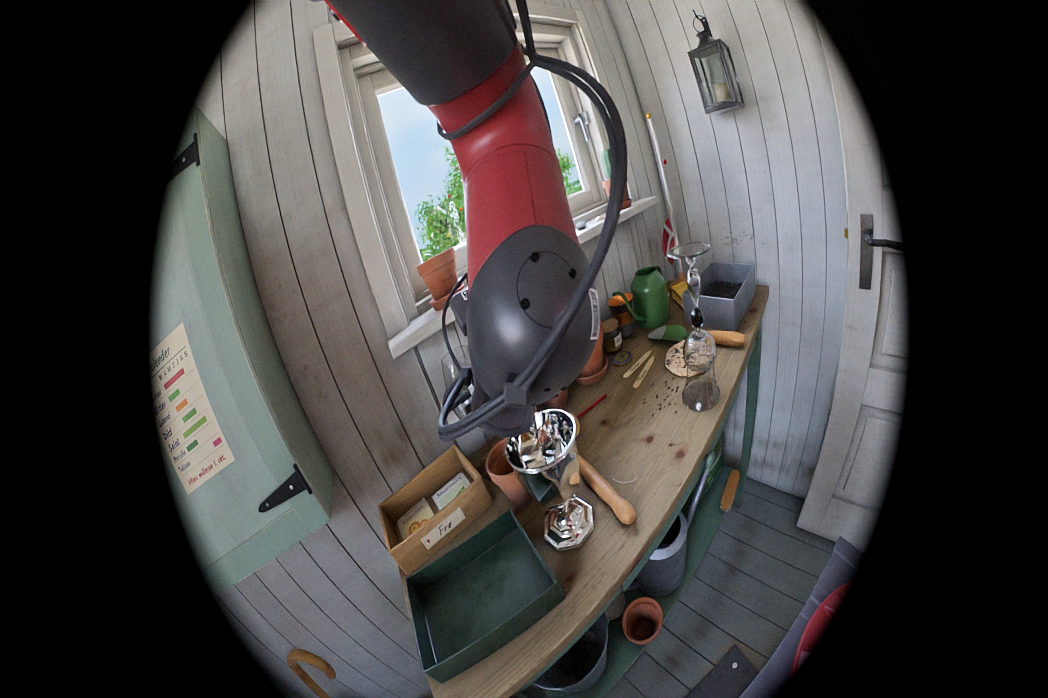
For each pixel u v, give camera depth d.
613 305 0.839
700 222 0.929
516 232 0.165
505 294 0.156
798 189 0.553
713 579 0.790
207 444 0.224
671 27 0.661
